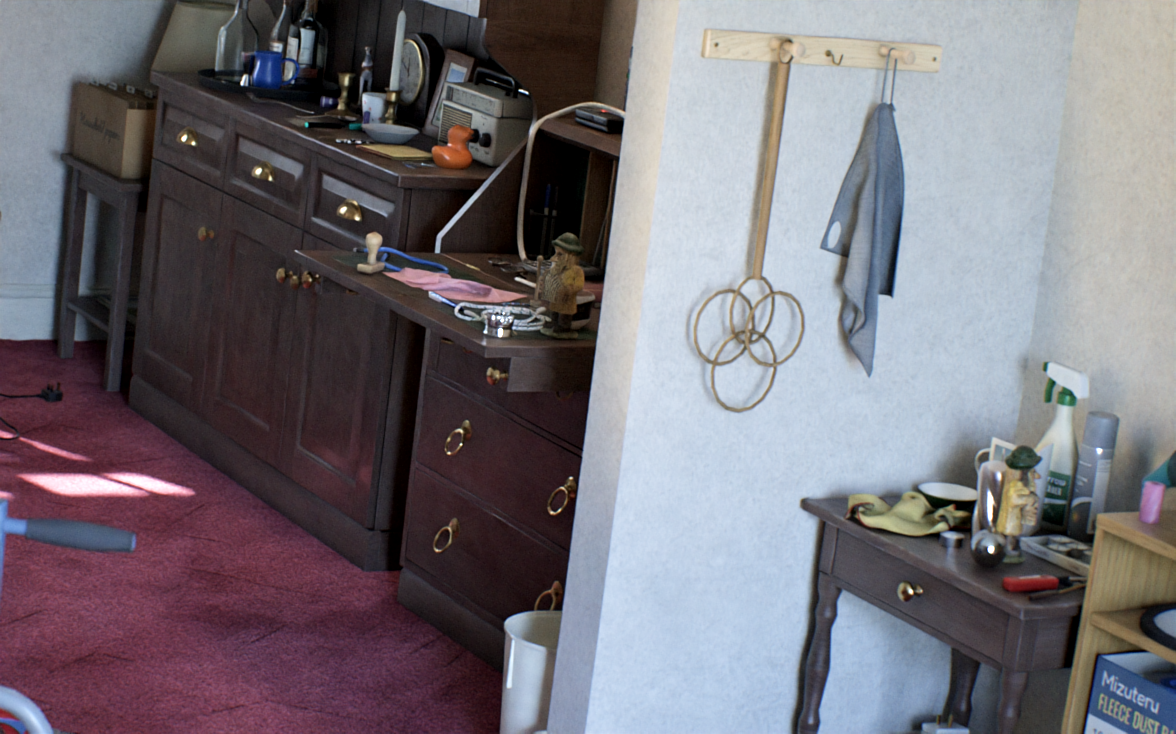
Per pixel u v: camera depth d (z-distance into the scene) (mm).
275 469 6751
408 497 6090
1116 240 4866
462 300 5517
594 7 6296
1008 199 4979
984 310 5004
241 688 5474
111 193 7692
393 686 5584
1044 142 4989
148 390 7421
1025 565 4607
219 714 5317
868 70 4794
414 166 6271
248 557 6329
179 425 7235
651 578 4809
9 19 7945
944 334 4976
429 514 6008
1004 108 4936
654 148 4665
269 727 5278
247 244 6899
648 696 4856
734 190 4724
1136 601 4417
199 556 6294
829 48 4729
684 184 4680
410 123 6852
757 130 4721
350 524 6393
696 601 4859
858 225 4766
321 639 5822
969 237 4957
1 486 6656
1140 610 4410
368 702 5476
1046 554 4649
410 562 6078
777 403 4848
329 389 6484
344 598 6112
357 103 7065
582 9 6284
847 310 4825
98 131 7754
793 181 4772
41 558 6143
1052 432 4845
